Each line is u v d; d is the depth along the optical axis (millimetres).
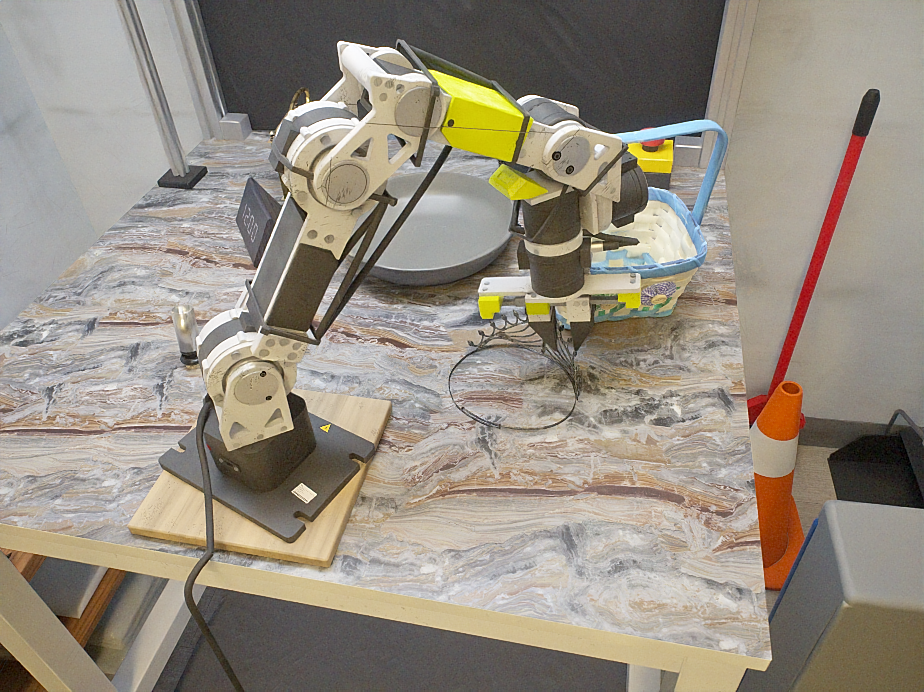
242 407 630
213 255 1039
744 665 587
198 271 1011
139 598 1528
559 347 860
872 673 816
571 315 747
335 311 607
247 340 612
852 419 1731
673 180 1140
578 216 690
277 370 626
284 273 583
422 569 647
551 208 666
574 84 1182
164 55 1414
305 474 705
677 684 653
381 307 932
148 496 705
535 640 654
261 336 599
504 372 832
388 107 523
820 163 1336
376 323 908
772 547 1523
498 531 673
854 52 1203
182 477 712
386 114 525
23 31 1431
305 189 546
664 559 644
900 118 1259
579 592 624
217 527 674
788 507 1488
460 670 1421
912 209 1364
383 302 940
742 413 769
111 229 1105
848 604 738
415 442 759
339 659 1449
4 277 1486
